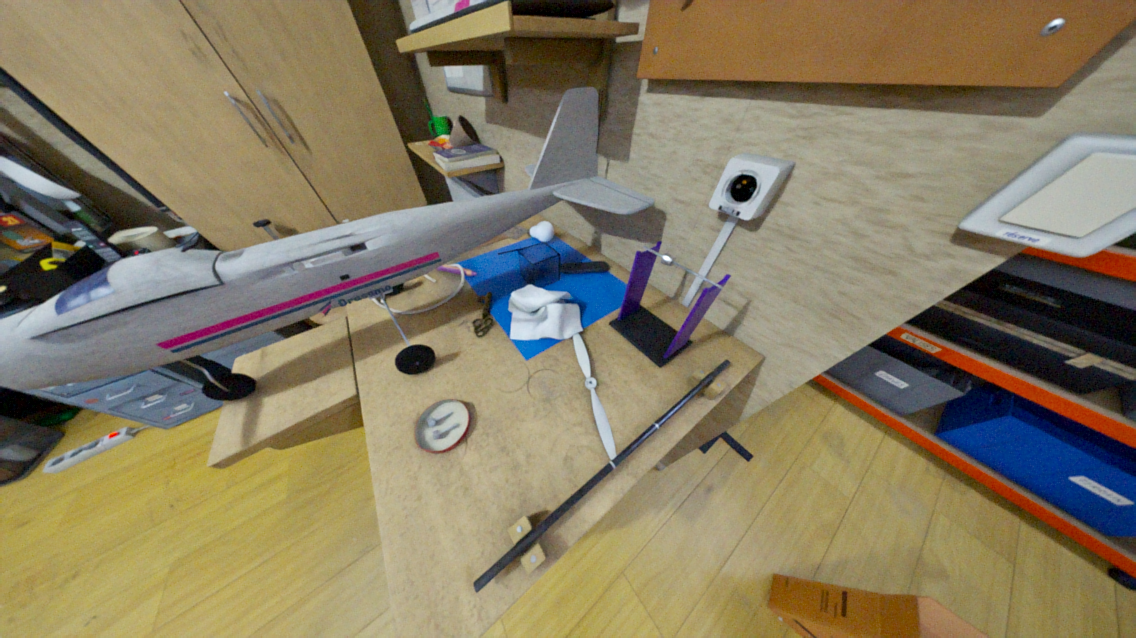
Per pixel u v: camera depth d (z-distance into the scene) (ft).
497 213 1.494
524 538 0.868
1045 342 2.406
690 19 1.052
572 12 1.221
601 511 0.984
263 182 3.546
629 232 1.970
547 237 2.357
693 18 1.043
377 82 3.592
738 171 1.121
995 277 2.775
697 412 1.252
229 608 2.565
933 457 3.394
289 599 2.601
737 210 1.190
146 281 0.869
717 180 1.315
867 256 1.000
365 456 3.546
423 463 1.116
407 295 1.942
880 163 0.880
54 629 2.492
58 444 3.747
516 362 1.485
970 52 0.640
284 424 1.258
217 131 3.083
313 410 1.304
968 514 2.969
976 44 0.630
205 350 1.077
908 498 3.087
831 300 1.150
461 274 2.089
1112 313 2.364
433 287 2.006
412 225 1.254
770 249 1.256
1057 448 2.588
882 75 0.752
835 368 3.856
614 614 2.487
